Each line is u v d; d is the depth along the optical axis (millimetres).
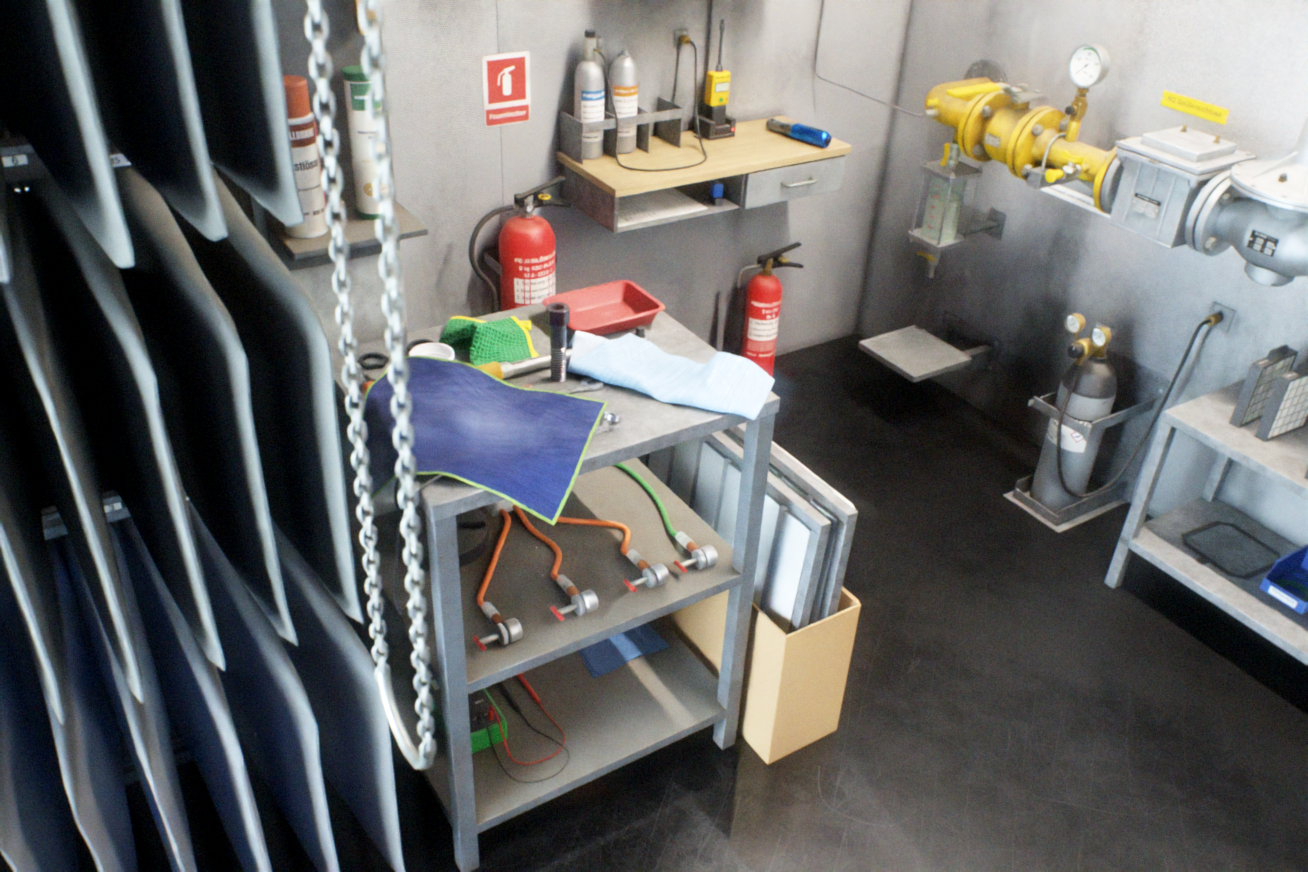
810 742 2369
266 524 1433
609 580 2054
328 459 1457
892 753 2356
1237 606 2556
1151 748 2397
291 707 1683
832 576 2142
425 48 2628
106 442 1723
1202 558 2696
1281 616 2533
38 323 1289
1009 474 3260
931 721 2436
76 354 1663
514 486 1650
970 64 3233
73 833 1989
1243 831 2224
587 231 3133
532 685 2315
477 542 2082
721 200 3003
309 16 840
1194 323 2844
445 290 2979
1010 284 3323
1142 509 2702
